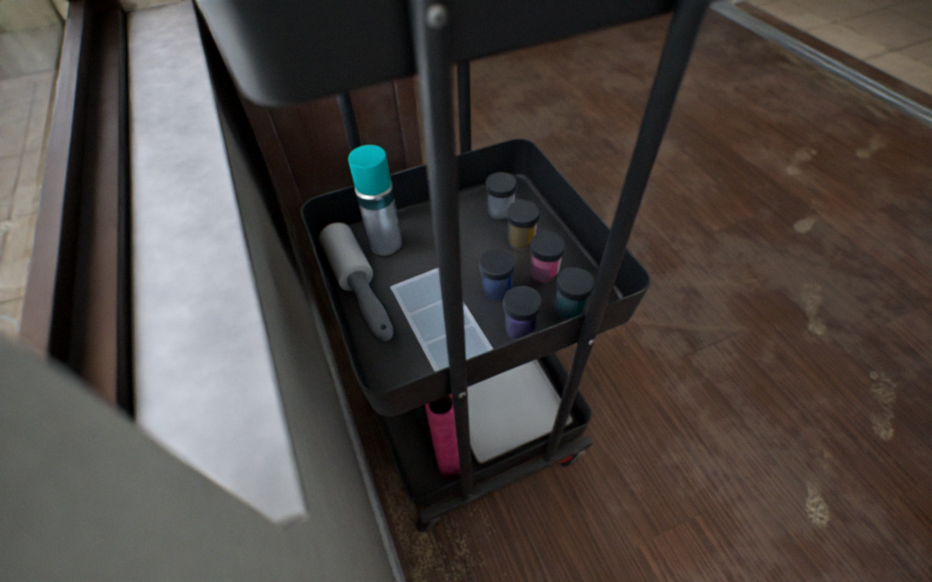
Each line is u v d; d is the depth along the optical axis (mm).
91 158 538
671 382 1180
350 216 808
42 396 139
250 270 452
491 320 697
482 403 1076
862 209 1516
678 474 1048
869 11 2314
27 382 136
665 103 360
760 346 1232
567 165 1691
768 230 1475
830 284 1344
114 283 425
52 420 140
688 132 1786
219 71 1061
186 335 409
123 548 151
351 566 512
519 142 835
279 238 1065
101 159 536
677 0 314
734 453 1071
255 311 422
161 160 558
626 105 1905
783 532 973
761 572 932
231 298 431
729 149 1719
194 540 197
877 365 1190
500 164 857
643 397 1159
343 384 1207
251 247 624
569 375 708
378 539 854
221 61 1215
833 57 2074
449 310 448
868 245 1426
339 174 995
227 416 363
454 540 985
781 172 1635
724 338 1253
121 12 787
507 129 1831
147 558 161
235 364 390
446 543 982
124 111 614
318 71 266
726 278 1368
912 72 1980
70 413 149
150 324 417
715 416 1124
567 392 741
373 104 912
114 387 363
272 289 678
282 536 314
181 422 361
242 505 264
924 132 1740
